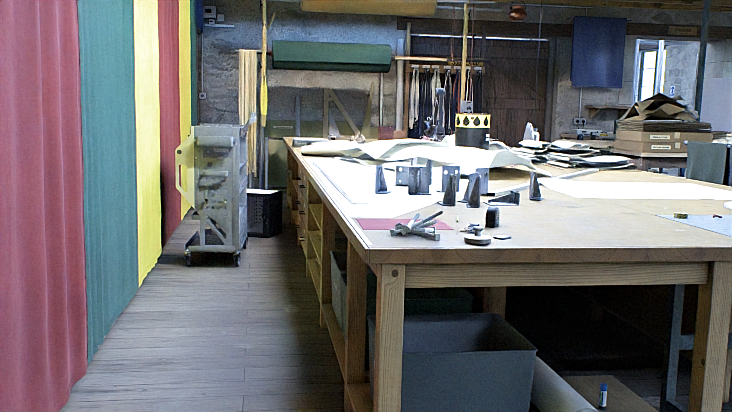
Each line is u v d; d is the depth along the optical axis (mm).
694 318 3223
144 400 2959
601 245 2166
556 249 2115
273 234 6638
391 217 2594
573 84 10200
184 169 7008
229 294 4610
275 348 3622
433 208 2858
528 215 2736
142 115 4520
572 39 10172
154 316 4104
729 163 4997
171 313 4170
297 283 4936
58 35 2625
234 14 9498
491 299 2870
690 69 17582
